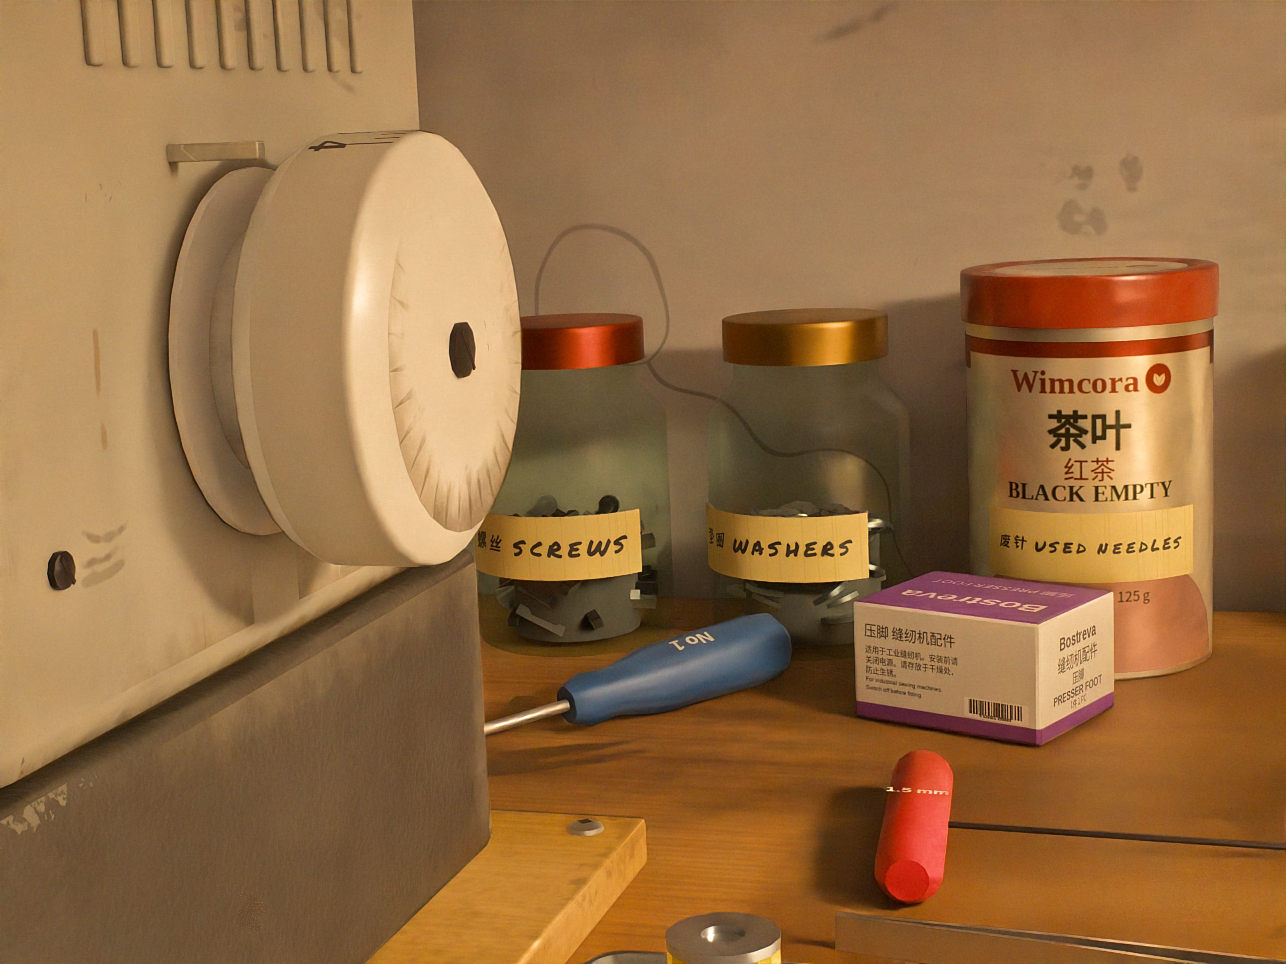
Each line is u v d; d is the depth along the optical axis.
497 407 0.384
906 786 0.516
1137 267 0.668
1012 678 0.592
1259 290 0.743
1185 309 0.644
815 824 0.537
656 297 0.806
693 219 0.797
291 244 0.336
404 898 0.443
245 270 0.338
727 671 0.643
